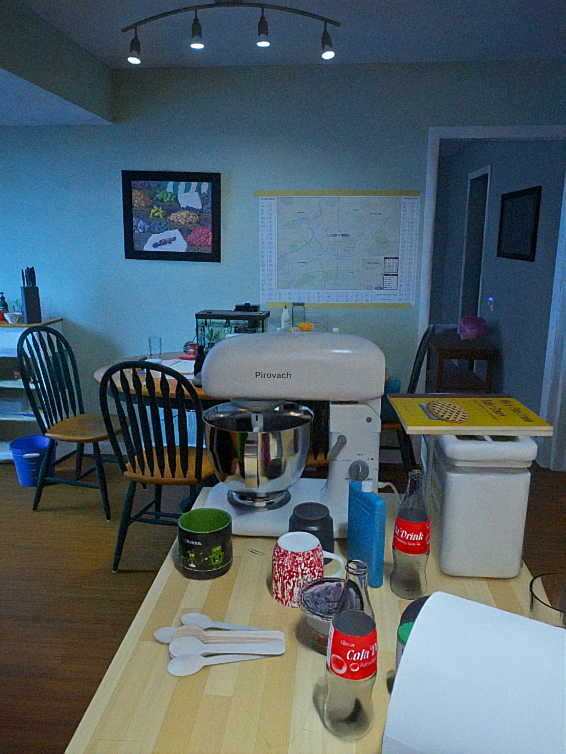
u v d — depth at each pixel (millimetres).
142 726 703
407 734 527
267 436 1085
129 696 748
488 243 5598
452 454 946
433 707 523
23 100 2960
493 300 5373
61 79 2901
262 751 669
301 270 3727
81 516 3212
